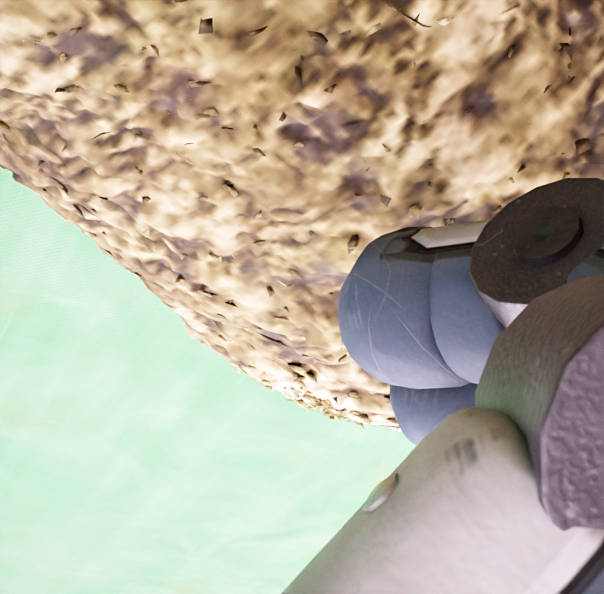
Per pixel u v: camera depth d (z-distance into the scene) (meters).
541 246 0.086
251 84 0.117
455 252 0.092
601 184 0.088
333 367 0.150
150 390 0.372
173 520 0.465
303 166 0.124
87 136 0.127
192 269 0.141
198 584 0.530
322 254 0.133
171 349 0.349
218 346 0.162
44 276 0.318
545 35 0.119
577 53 0.121
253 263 0.137
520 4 0.117
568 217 0.087
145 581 0.531
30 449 0.415
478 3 0.115
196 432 0.396
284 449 0.404
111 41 0.115
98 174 0.131
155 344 0.347
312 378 0.154
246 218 0.131
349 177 0.125
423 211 0.127
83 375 0.365
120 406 0.382
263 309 0.142
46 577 0.533
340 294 0.098
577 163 0.126
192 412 0.383
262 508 0.450
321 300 0.139
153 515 0.462
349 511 0.449
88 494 0.447
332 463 0.412
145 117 0.122
